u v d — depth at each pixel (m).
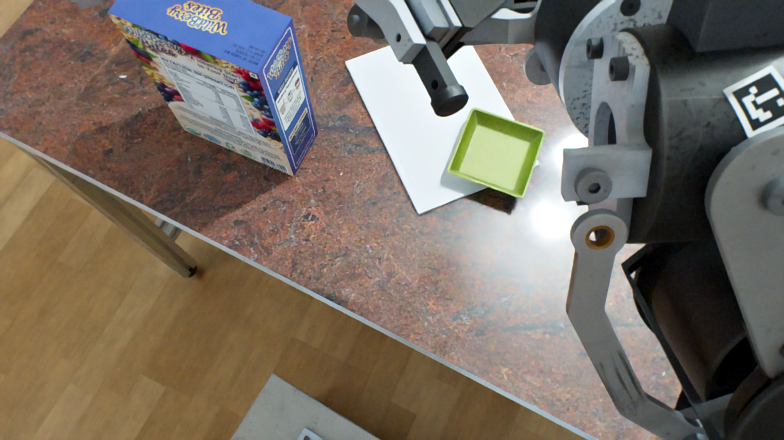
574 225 0.146
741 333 0.170
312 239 0.642
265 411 0.856
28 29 0.730
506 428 1.298
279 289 1.398
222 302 1.387
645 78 0.137
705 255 0.198
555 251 0.640
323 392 1.321
